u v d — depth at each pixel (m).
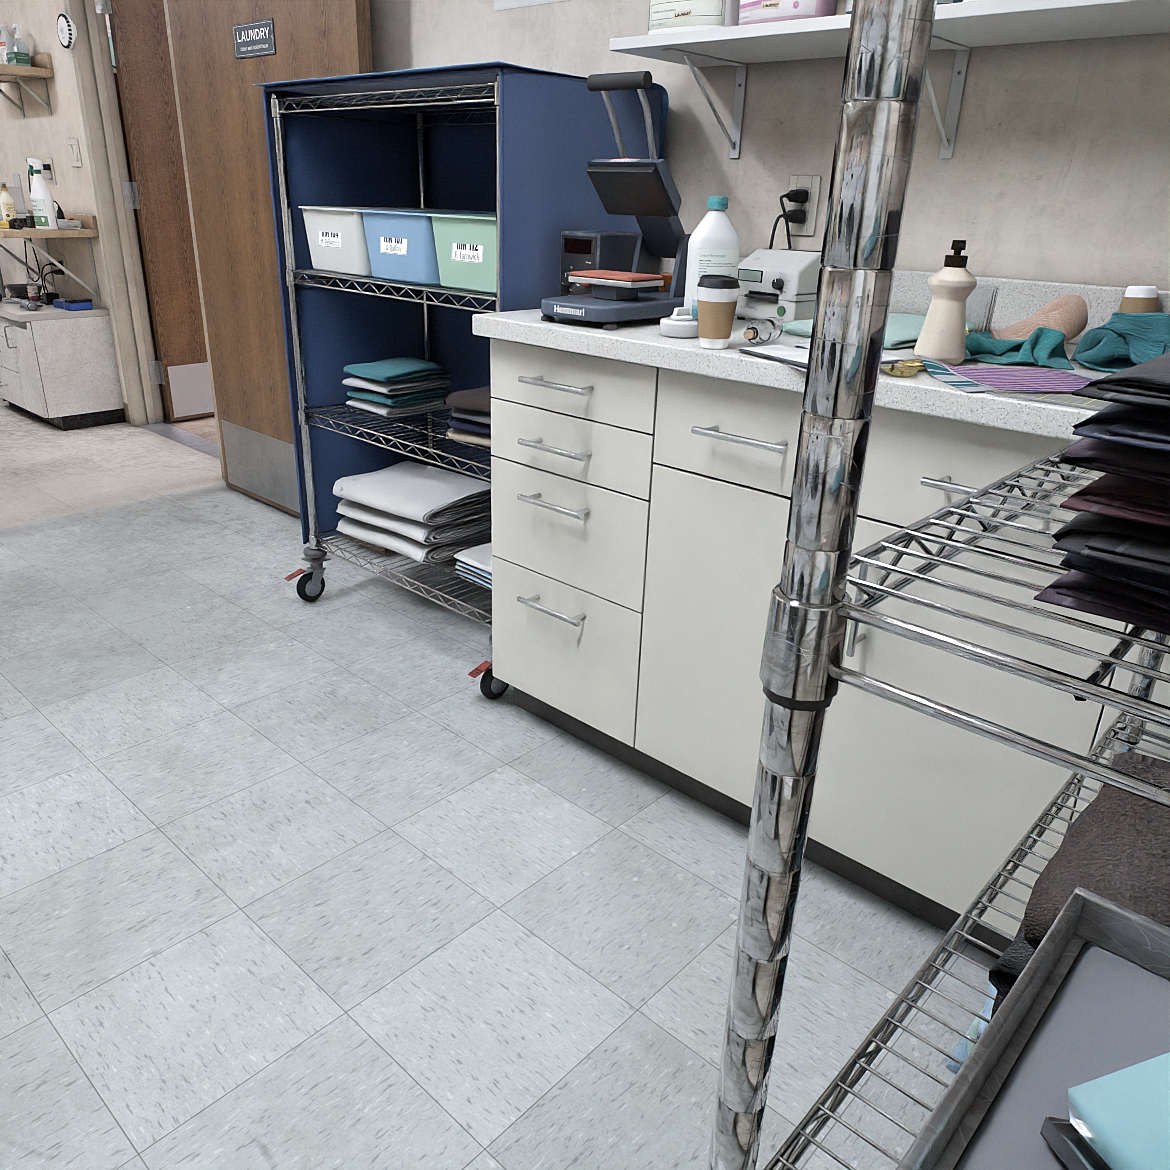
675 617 1.686
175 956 1.458
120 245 4.269
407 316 2.707
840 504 0.339
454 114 2.443
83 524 3.257
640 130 2.004
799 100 1.887
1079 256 1.623
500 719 2.139
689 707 1.722
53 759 1.940
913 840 1.470
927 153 1.748
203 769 1.923
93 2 3.921
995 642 1.293
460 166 2.502
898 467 1.321
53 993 1.385
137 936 1.494
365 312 2.605
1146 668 0.314
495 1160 1.167
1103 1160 0.172
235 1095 1.239
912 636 0.338
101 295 4.443
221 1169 1.146
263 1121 1.206
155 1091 1.241
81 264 4.505
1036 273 1.676
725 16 1.733
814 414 0.331
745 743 1.653
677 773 1.890
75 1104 1.220
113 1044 1.307
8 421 4.583
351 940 1.500
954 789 1.397
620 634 1.795
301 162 2.339
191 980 1.415
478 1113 1.226
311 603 2.700
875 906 1.608
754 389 1.447
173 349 4.535
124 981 1.410
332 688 2.248
